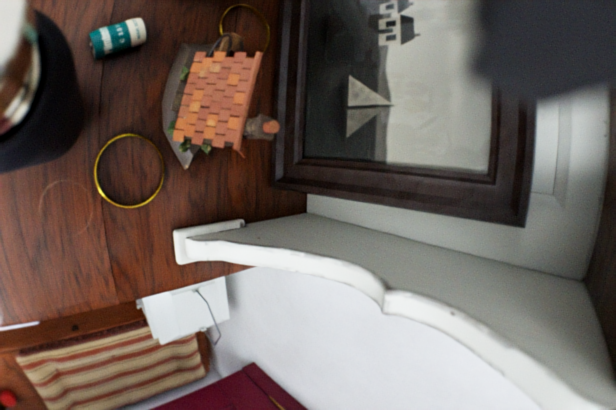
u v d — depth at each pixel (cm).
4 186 12.4
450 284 17.5
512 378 9.6
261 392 55.5
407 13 22.0
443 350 29.0
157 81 21.3
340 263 21.9
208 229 26.9
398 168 24.5
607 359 6.9
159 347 71.8
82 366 52.1
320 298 44.4
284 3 28.2
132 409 64.2
